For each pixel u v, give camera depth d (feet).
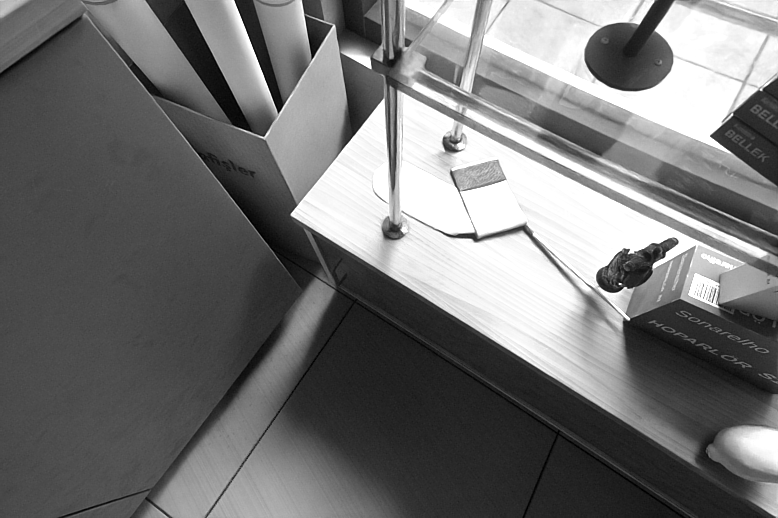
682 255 1.807
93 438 2.026
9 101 1.059
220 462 3.186
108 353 1.794
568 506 3.126
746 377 1.934
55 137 1.179
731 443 1.740
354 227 2.209
